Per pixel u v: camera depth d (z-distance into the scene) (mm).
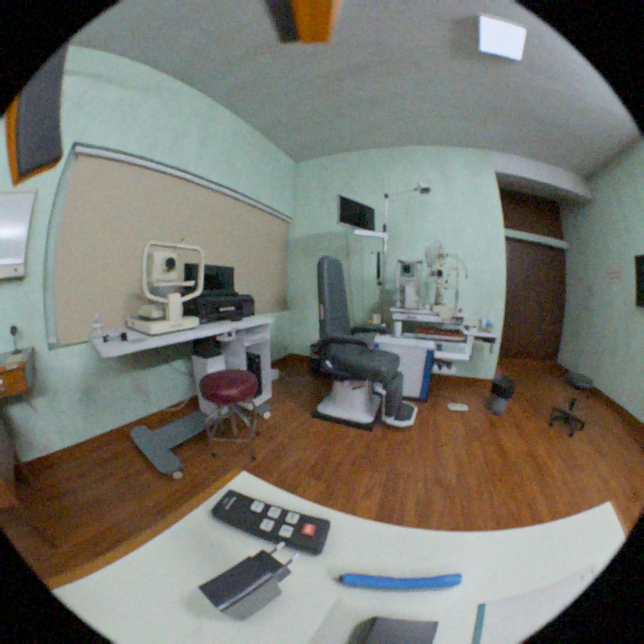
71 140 367
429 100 1181
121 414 1058
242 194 2011
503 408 1466
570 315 1913
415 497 852
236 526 178
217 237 1883
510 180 1691
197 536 154
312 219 2816
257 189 2175
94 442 799
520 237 2281
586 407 996
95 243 865
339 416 1662
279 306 2980
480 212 1878
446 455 1143
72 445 629
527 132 942
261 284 2587
